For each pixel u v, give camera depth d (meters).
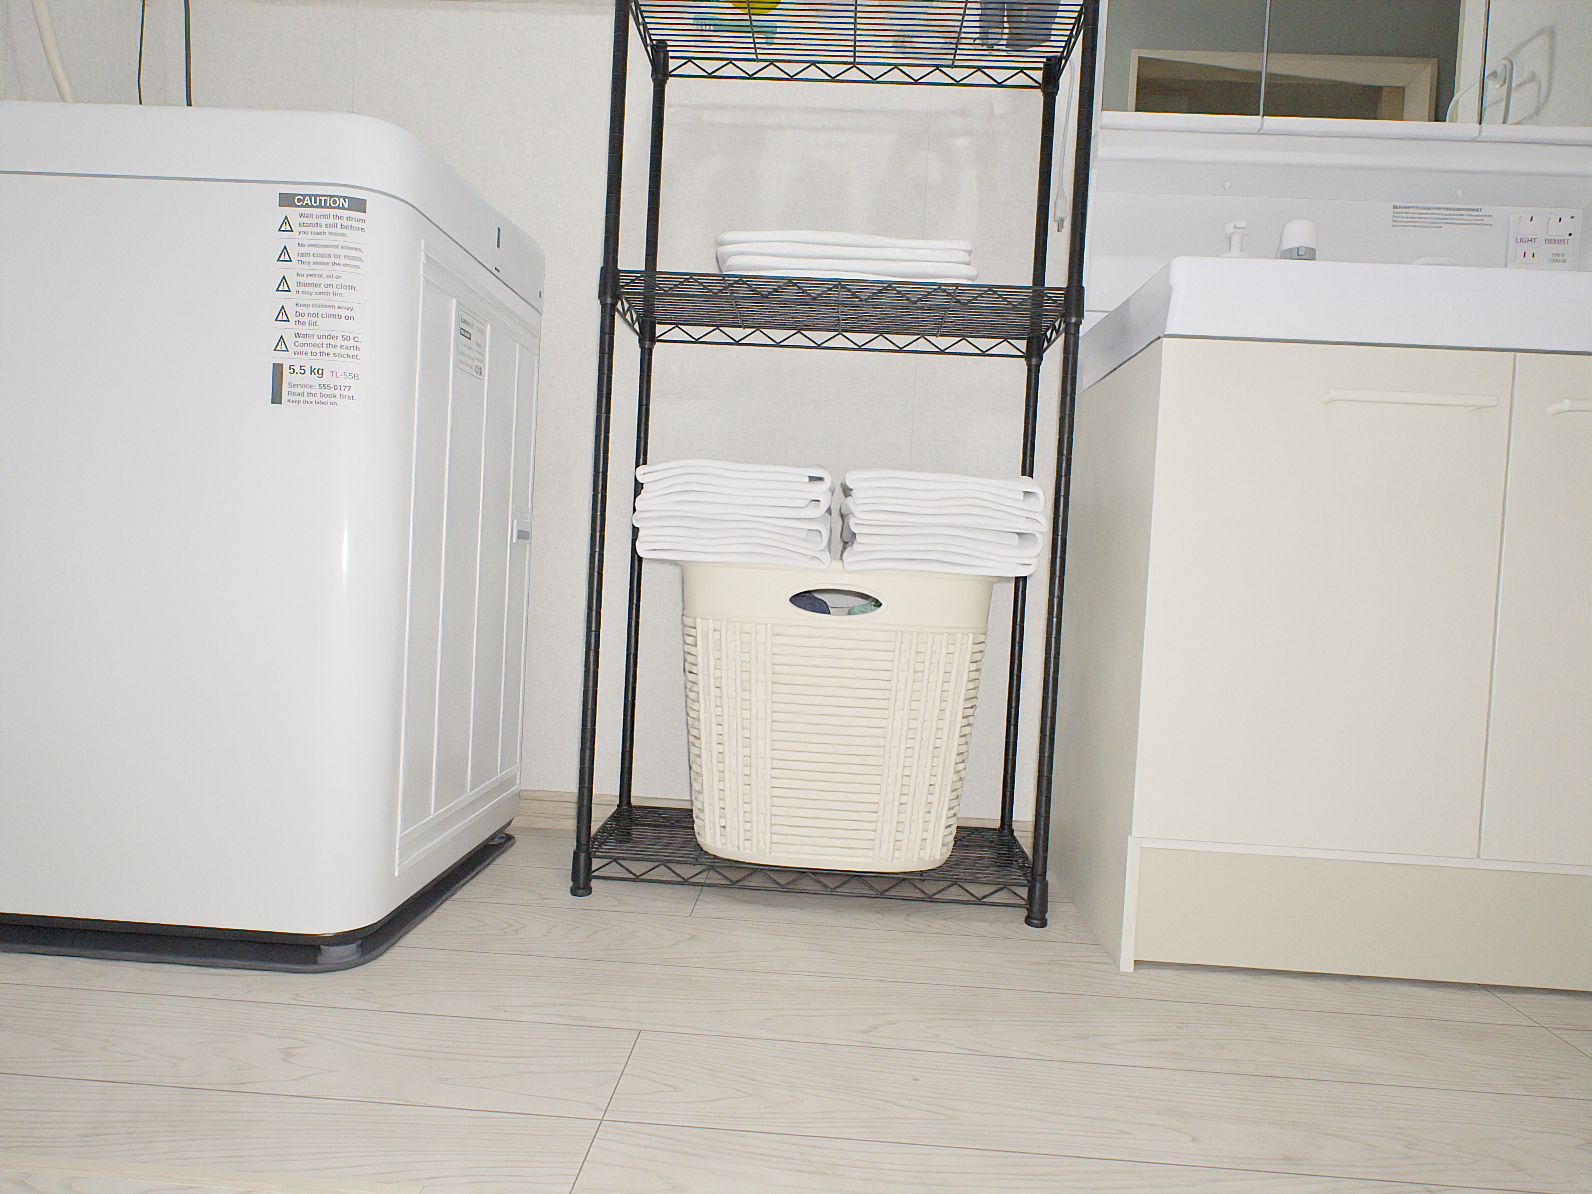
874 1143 0.793
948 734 1.301
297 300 1.020
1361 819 1.133
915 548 1.230
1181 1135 0.828
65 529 1.038
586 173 1.620
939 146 1.594
